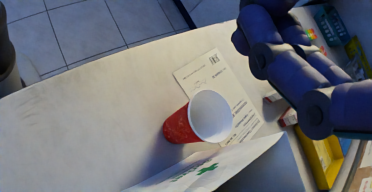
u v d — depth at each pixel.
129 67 0.427
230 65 0.560
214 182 0.225
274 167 0.306
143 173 0.382
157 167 0.397
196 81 0.493
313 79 0.051
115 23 1.486
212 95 0.369
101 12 1.456
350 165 0.634
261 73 0.064
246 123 0.528
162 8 1.725
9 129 0.291
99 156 0.354
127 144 0.384
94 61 0.396
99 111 0.376
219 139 0.349
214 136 0.369
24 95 0.318
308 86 0.050
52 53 1.220
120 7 1.542
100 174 0.346
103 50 1.391
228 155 0.315
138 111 0.411
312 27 0.934
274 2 0.065
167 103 0.444
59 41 1.260
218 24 0.585
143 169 0.384
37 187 0.289
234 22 0.623
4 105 0.296
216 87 0.514
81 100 0.366
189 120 0.324
